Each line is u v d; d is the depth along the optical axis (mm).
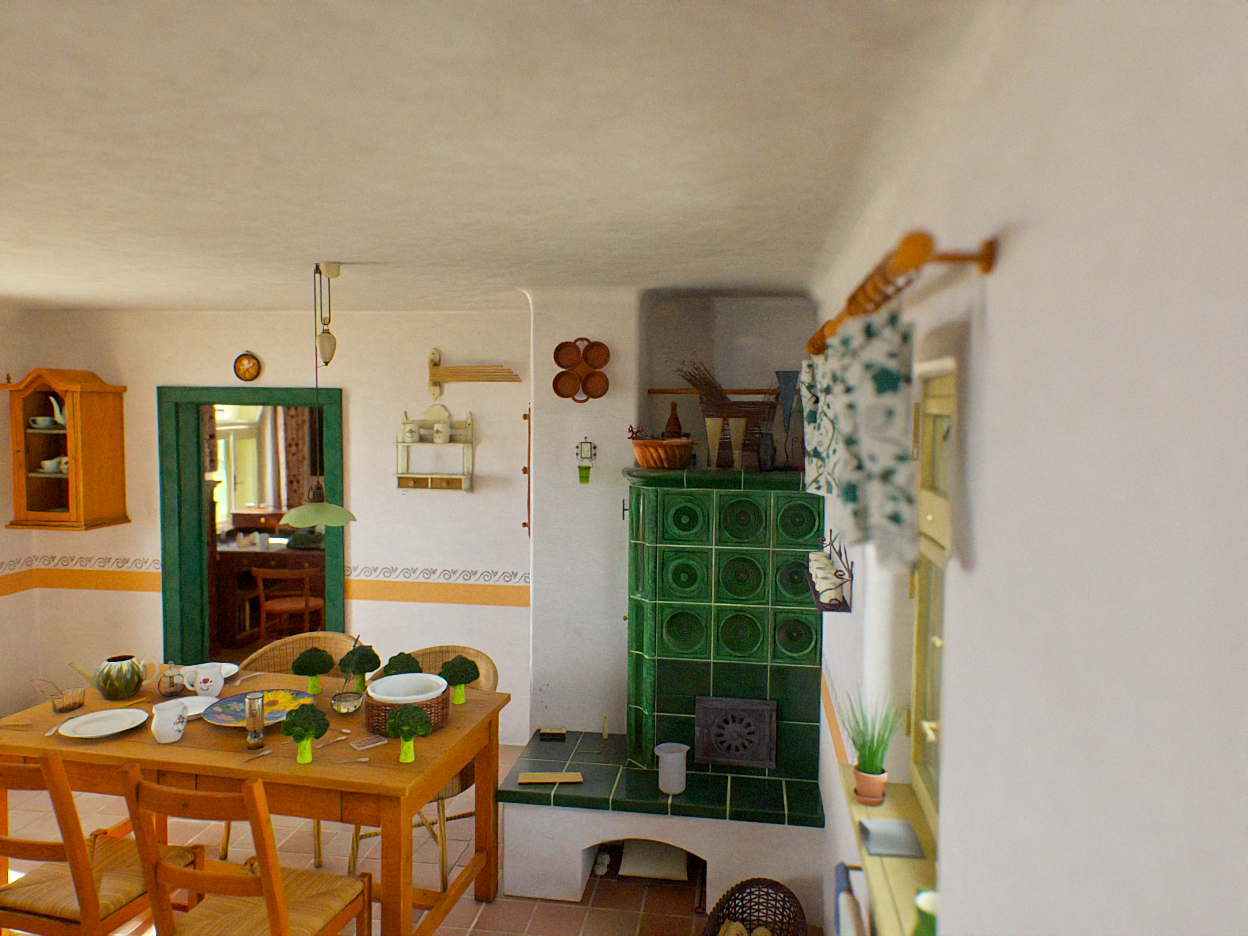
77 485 4722
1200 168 590
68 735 2839
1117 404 708
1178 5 630
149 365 4963
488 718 3112
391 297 4155
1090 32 791
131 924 3172
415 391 4746
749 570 3388
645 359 3964
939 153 1410
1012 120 1017
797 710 3366
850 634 2449
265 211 2325
